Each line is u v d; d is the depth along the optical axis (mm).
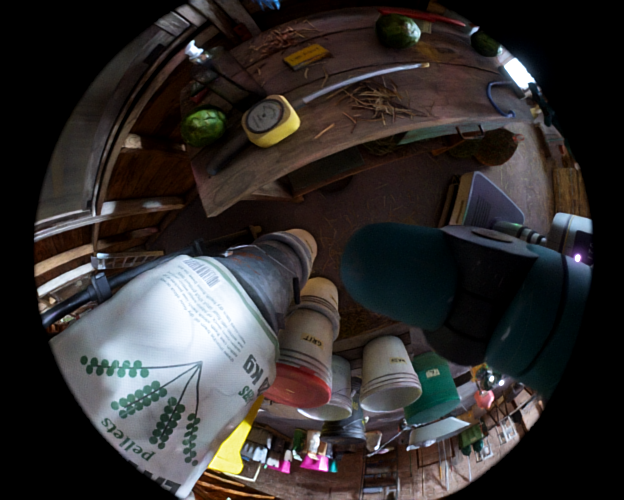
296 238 768
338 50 174
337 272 1108
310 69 203
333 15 116
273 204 1071
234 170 290
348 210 995
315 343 563
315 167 747
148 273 199
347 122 231
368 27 125
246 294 334
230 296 274
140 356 103
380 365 644
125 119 179
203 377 156
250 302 330
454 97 157
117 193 489
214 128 215
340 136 241
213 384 161
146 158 482
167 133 448
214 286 264
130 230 952
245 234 948
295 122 227
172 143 519
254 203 1093
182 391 120
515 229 387
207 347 187
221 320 237
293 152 263
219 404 152
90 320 66
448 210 761
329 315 770
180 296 203
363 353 857
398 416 1568
